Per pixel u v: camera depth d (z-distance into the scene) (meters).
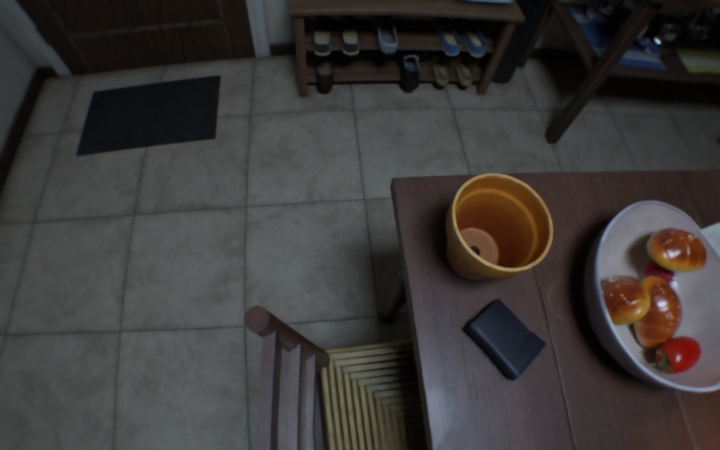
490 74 1.667
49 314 1.191
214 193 1.451
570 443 0.498
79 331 1.181
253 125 1.600
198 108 1.613
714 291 0.554
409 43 1.553
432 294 0.578
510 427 0.504
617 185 0.701
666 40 1.350
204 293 1.287
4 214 1.328
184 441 1.081
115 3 1.385
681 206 0.697
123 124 1.547
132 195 1.416
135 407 1.104
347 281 1.353
